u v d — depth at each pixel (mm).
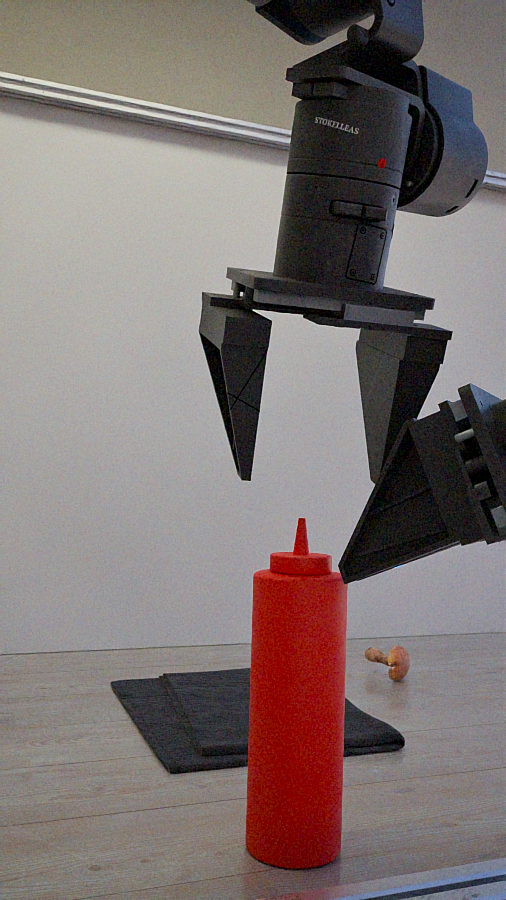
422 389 427
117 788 514
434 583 1099
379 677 841
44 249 924
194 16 1281
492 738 643
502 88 1471
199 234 992
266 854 416
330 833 419
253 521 1007
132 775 538
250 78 1309
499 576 1138
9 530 902
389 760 583
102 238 949
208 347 446
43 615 912
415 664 909
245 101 1305
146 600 955
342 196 383
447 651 989
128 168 962
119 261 955
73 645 923
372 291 395
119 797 500
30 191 920
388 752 601
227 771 551
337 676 424
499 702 754
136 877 399
